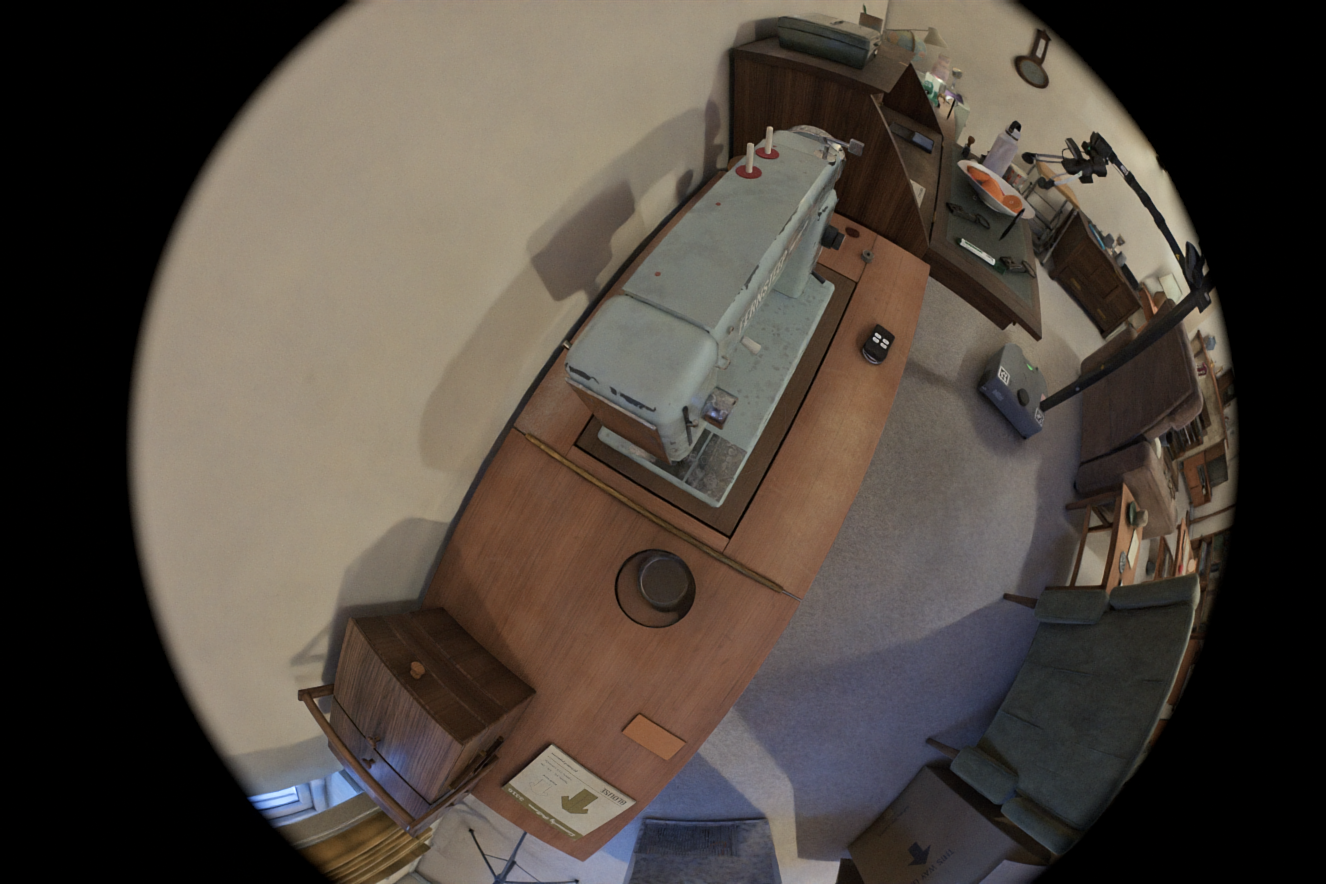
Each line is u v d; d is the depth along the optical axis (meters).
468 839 0.838
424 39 0.084
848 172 0.522
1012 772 0.432
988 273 0.544
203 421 0.084
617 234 0.516
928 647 1.035
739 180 0.273
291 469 0.200
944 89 0.814
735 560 0.449
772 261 0.263
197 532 0.078
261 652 0.150
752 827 0.837
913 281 0.534
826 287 0.506
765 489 0.468
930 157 0.652
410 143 0.163
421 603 0.482
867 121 0.393
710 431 0.462
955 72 0.799
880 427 0.477
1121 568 0.587
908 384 1.278
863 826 0.822
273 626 0.179
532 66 0.194
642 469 0.483
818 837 0.834
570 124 0.295
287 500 0.200
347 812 0.155
